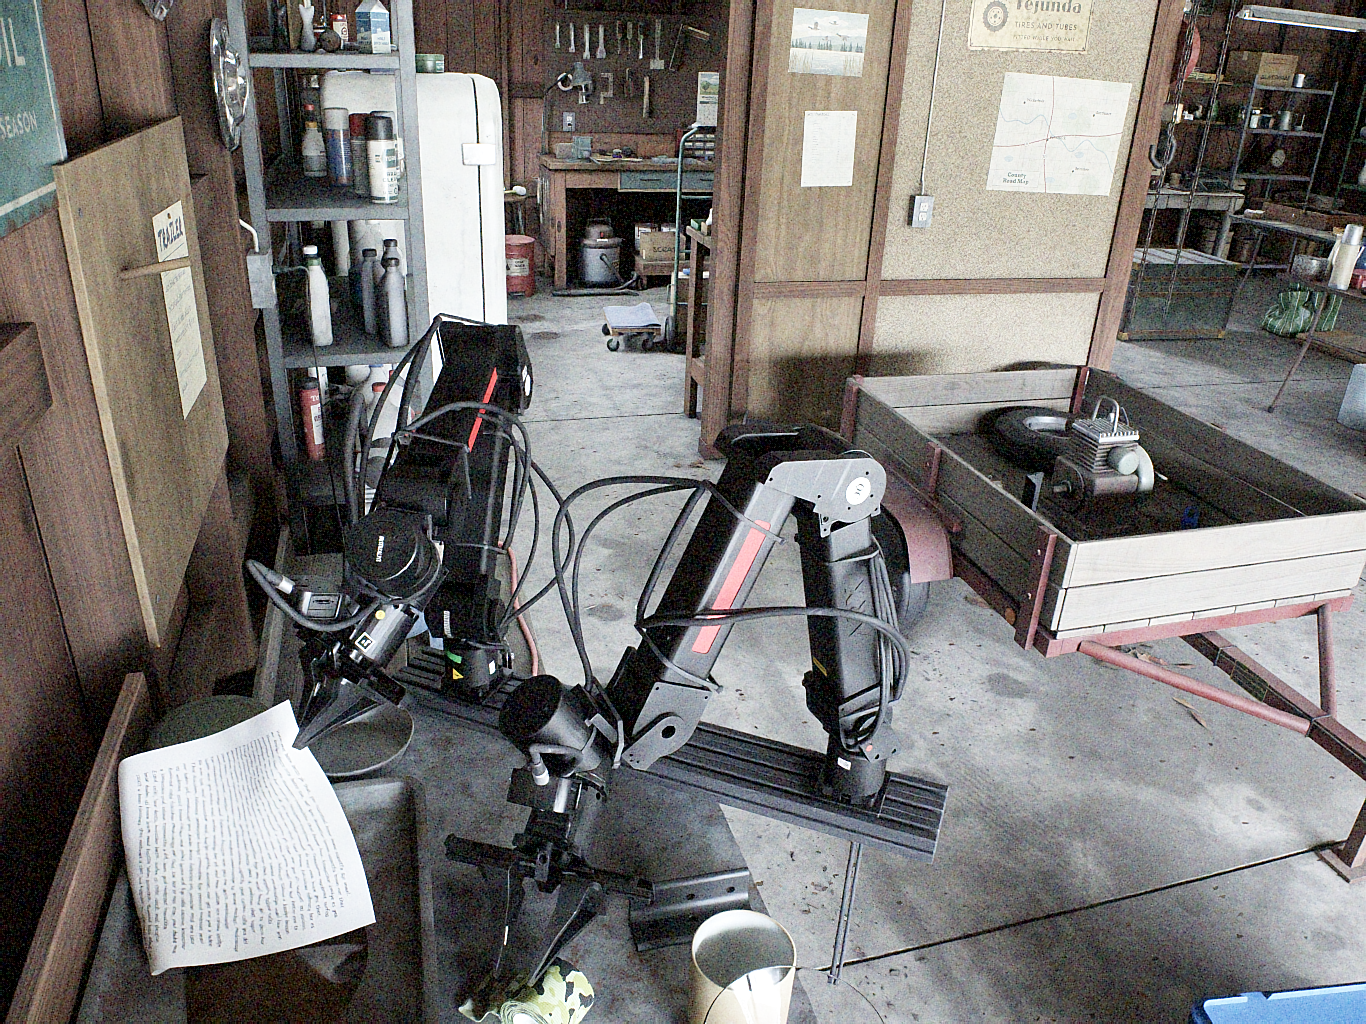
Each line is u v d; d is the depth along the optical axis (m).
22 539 1.030
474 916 0.888
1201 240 8.681
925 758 2.516
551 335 5.927
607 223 7.470
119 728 0.961
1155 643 3.059
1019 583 2.477
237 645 1.851
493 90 3.331
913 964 1.935
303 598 0.806
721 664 2.864
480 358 1.040
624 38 6.830
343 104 3.179
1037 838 2.266
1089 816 2.339
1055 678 2.865
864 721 0.925
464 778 1.055
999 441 3.373
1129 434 2.821
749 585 0.810
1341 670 2.954
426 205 3.371
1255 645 3.069
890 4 3.650
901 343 4.272
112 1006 0.771
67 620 1.125
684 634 0.802
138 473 1.127
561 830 0.776
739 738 1.092
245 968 0.817
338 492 2.631
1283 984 1.905
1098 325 4.496
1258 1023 1.465
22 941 0.924
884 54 3.724
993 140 3.994
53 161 0.928
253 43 2.453
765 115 3.681
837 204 3.927
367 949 0.842
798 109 3.724
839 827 0.995
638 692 0.827
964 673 2.871
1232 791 2.434
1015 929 2.022
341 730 1.111
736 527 0.782
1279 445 4.759
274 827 0.876
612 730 0.813
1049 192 4.162
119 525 1.097
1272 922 2.051
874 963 1.934
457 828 0.987
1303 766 2.531
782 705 2.697
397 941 0.853
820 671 0.935
